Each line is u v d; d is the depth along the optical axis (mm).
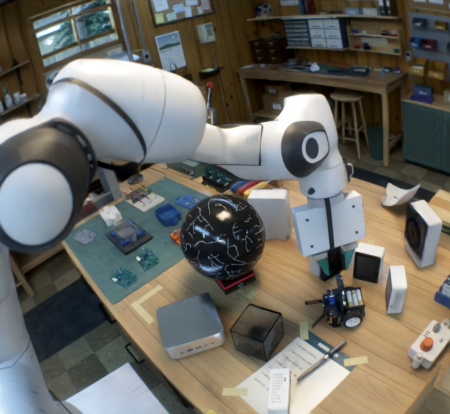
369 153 3213
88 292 2304
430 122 2474
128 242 1096
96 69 299
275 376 560
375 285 769
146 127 335
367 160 3105
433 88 2617
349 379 581
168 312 776
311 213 627
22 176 225
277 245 976
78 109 292
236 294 850
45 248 263
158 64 3230
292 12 3392
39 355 1831
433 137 2518
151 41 3087
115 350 1834
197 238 745
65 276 2511
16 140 235
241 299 833
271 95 3847
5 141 237
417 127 2608
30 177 229
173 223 1152
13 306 318
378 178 2801
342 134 3418
